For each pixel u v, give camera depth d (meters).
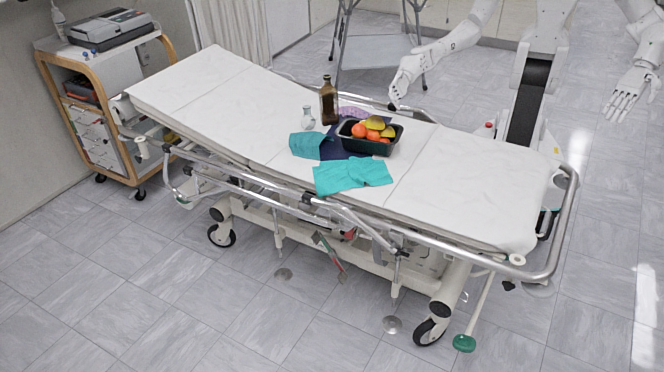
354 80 3.761
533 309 1.982
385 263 1.813
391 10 4.984
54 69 2.321
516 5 3.847
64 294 2.120
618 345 1.837
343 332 1.920
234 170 1.731
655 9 1.342
